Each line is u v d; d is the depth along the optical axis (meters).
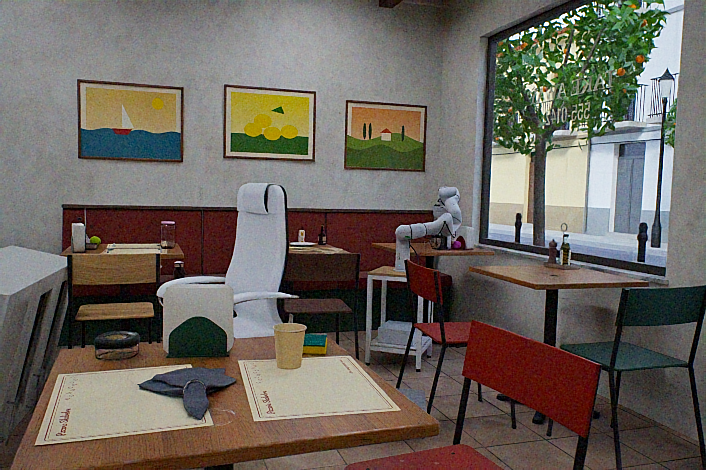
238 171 4.960
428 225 3.959
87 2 4.511
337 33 5.126
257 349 1.539
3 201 4.444
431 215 5.465
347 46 5.162
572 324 3.746
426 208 5.519
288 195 5.107
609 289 3.441
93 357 1.431
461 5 5.120
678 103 2.989
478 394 3.346
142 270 3.192
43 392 1.185
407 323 4.144
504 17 4.486
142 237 4.686
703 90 2.853
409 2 5.275
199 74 4.802
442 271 5.451
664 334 3.069
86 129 4.575
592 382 1.299
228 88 4.877
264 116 4.986
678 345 2.987
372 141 5.298
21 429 2.809
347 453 2.641
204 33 4.789
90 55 4.546
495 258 4.598
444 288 5.159
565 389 1.376
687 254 2.937
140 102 4.678
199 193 4.877
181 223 4.778
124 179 4.692
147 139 4.716
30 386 2.933
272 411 1.112
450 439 2.819
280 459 2.565
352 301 4.906
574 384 1.351
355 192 5.292
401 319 5.056
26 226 4.505
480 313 4.810
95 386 1.225
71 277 3.081
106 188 4.656
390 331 3.962
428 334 2.989
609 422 3.087
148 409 1.106
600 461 2.629
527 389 1.498
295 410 1.120
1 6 4.340
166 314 1.443
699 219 2.872
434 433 1.084
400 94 5.349
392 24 5.273
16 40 4.387
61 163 4.544
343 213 5.202
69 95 4.524
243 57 4.898
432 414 3.130
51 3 4.437
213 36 4.812
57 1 4.449
